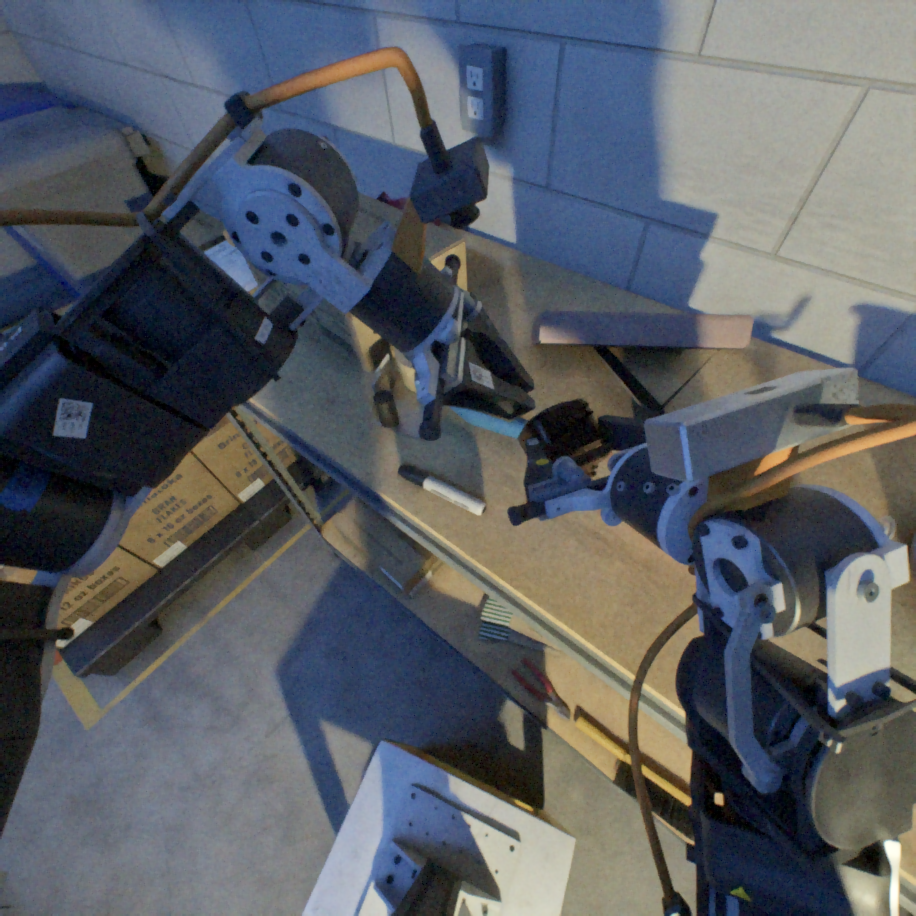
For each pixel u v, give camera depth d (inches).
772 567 6.76
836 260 24.04
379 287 9.36
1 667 7.40
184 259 7.77
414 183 8.21
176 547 52.47
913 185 20.41
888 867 6.99
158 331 7.90
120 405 7.83
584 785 43.54
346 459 23.71
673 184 26.46
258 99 7.82
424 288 9.81
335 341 28.09
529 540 20.62
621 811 42.29
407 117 34.87
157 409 8.23
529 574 19.65
